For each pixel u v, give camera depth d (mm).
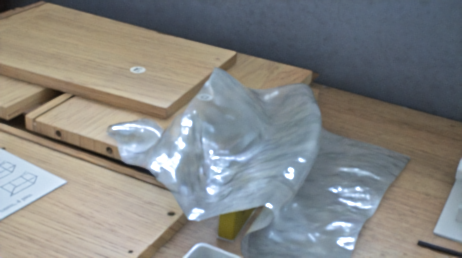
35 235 593
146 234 604
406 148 805
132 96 765
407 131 843
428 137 833
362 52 911
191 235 633
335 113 874
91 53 865
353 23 901
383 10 875
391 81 908
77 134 717
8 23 984
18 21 994
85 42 896
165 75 821
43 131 739
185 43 915
